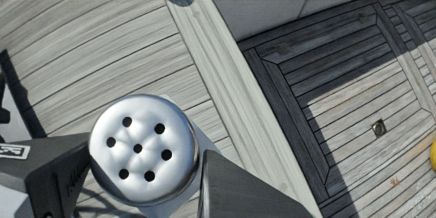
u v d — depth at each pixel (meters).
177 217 0.276
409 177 1.096
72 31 0.318
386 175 1.098
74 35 0.316
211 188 0.076
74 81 0.304
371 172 1.100
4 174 0.056
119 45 0.313
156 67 0.309
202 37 0.317
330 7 1.259
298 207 0.071
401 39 1.240
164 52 0.313
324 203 1.072
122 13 0.323
